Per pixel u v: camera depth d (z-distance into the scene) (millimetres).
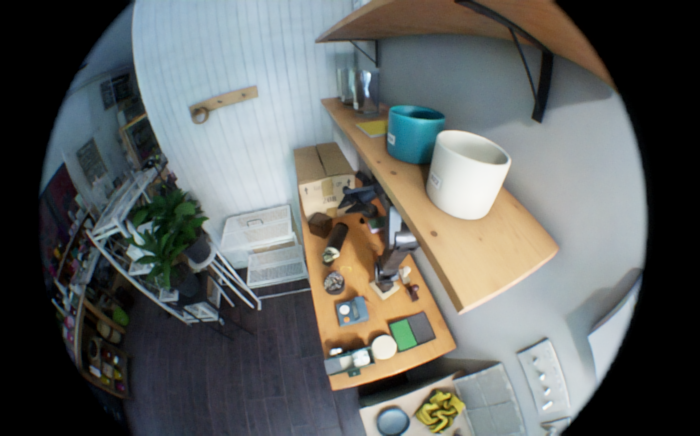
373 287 738
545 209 246
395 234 425
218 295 1516
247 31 684
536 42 109
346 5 691
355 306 660
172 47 572
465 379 448
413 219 279
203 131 989
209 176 1190
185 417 783
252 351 1318
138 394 745
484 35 216
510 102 258
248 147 1145
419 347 577
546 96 170
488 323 422
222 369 1181
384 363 552
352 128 548
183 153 1024
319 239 946
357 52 891
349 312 667
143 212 763
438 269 228
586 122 119
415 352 567
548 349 212
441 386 495
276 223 1267
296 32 763
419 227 268
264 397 1062
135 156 1006
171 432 599
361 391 1106
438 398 447
